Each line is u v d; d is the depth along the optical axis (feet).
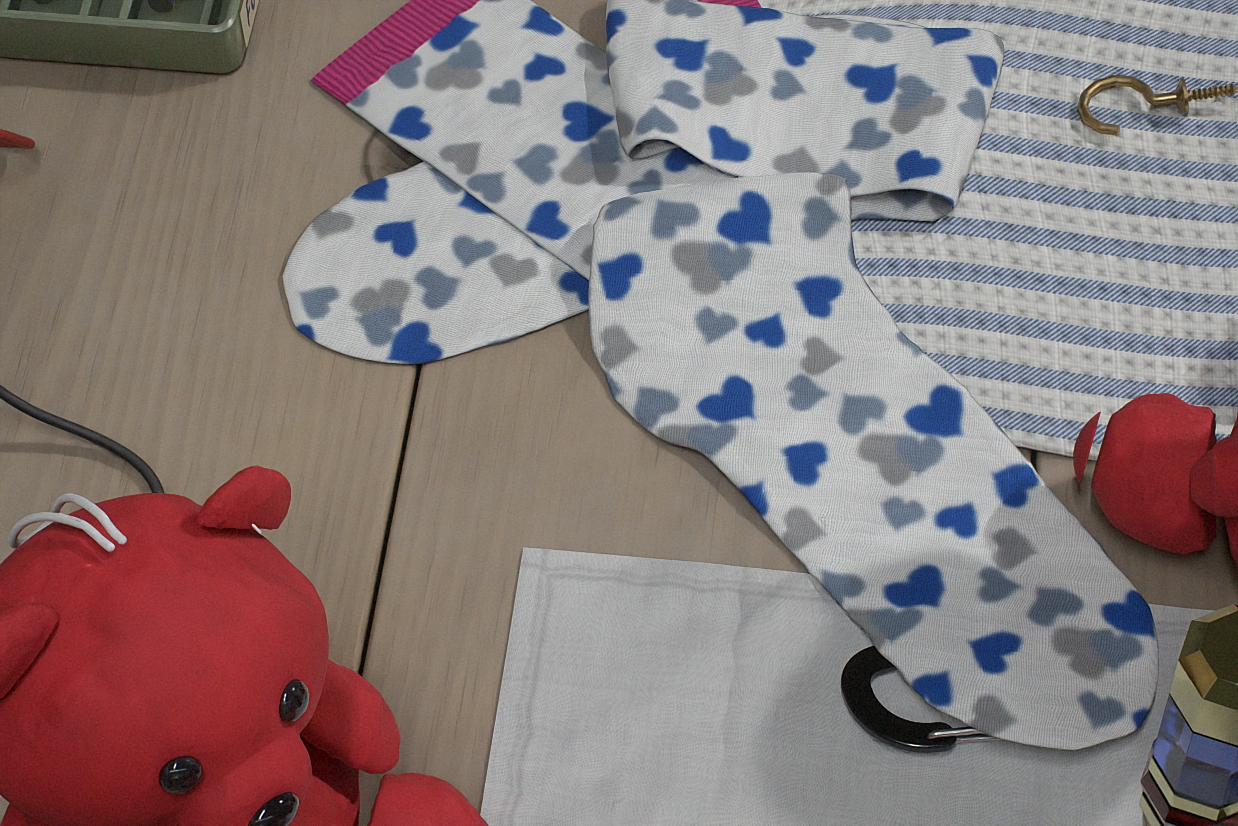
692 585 2.586
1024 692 2.480
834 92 2.882
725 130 2.837
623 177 2.835
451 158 2.856
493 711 2.523
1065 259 2.782
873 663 2.517
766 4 2.974
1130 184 2.831
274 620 2.061
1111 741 2.488
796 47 2.913
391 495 2.659
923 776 2.473
